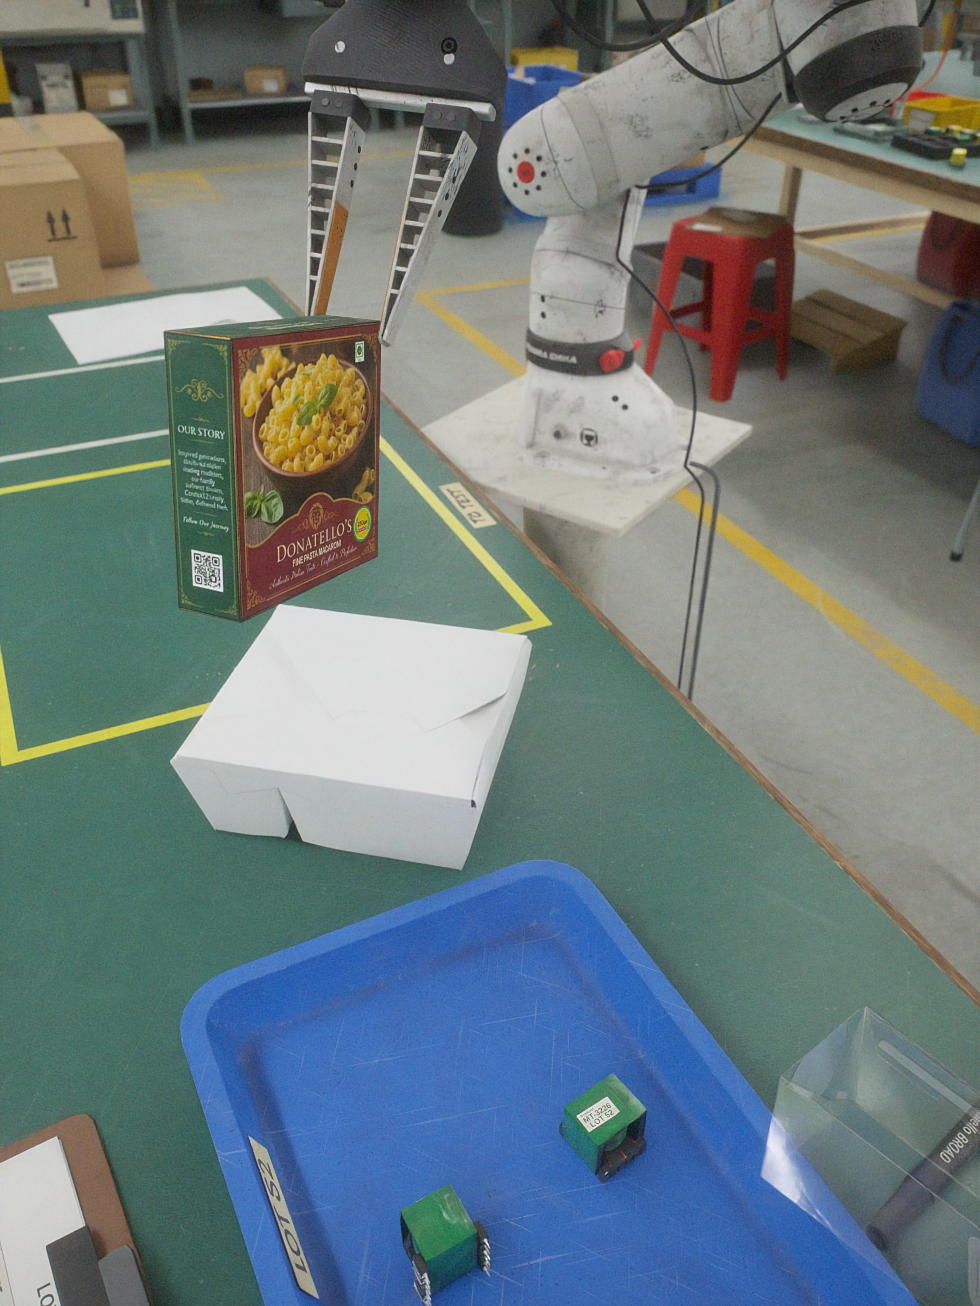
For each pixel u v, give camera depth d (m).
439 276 4.327
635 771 0.797
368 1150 0.556
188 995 0.635
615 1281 0.505
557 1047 0.606
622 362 1.270
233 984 0.603
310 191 0.582
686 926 0.679
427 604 0.979
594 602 1.469
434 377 3.450
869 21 0.874
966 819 1.834
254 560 0.516
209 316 1.614
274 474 0.517
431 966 0.649
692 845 0.736
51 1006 0.629
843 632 2.289
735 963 0.656
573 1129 0.537
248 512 0.504
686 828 0.749
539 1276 0.506
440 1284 0.496
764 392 3.360
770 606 2.369
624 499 1.241
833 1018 0.625
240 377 0.479
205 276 4.314
